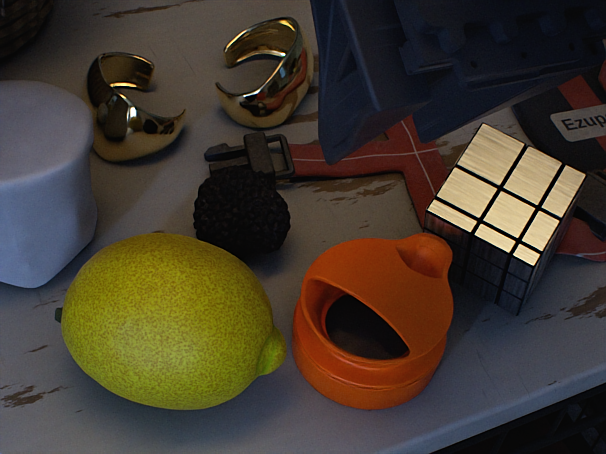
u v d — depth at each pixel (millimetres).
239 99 574
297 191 565
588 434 1255
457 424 487
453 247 504
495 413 495
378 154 582
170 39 632
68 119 476
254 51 624
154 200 552
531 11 313
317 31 357
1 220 469
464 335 518
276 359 455
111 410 473
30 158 459
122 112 541
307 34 647
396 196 570
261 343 445
